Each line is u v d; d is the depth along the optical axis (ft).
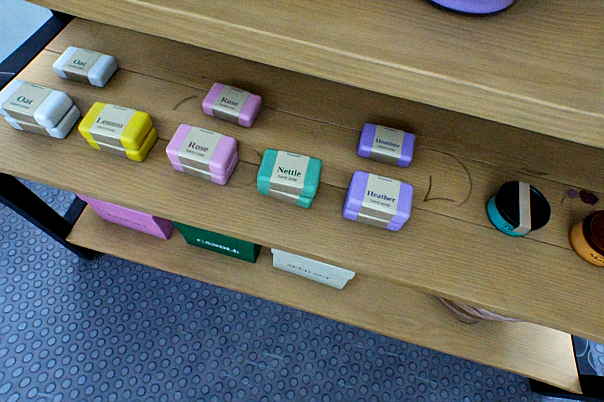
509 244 1.751
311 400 2.850
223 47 0.742
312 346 3.043
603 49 0.735
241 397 2.823
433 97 0.709
